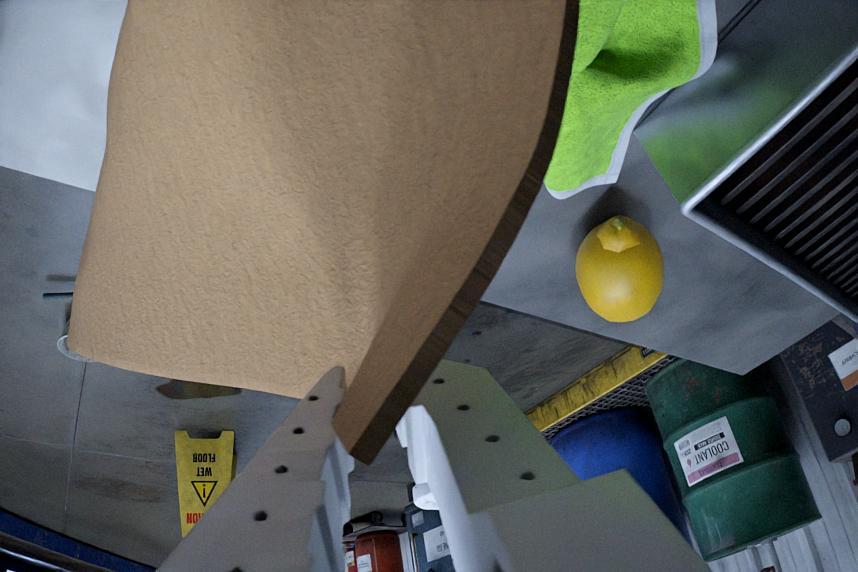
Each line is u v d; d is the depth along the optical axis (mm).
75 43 165
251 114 116
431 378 99
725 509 1932
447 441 81
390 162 106
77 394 2128
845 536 1974
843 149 221
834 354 1744
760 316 421
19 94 175
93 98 185
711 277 355
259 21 104
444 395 93
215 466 2508
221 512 69
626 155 252
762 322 431
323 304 127
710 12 172
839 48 150
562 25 72
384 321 94
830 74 153
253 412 2460
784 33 171
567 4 72
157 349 163
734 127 188
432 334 67
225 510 70
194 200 135
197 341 152
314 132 112
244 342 143
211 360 151
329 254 123
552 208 276
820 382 1771
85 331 191
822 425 1723
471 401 91
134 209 151
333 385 101
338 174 113
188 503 2407
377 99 102
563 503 54
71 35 162
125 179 149
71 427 2382
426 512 3512
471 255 71
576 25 73
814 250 282
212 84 116
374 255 113
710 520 1983
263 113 115
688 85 210
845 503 2027
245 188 126
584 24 157
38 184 1238
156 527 4049
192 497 2423
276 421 2572
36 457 2652
